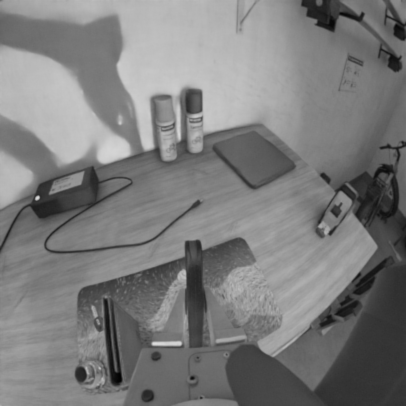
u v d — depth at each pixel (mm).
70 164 507
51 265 340
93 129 470
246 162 472
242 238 344
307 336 873
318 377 703
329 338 823
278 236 340
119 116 475
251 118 621
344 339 784
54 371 215
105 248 356
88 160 523
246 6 361
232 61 465
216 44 422
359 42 469
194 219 387
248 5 360
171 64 429
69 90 381
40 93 352
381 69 603
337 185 1385
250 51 455
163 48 396
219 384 70
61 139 449
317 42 463
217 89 513
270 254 319
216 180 455
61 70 343
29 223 421
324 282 267
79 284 313
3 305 279
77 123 442
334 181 1292
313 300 253
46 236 390
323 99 658
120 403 194
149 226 385
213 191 432
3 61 260
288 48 467
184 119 548
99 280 317
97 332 257
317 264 291
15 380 192
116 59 378
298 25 413
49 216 430
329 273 275
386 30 401
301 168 463
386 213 1156
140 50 383
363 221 1016
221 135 591
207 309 166
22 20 228
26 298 293
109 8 296
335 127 821
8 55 259
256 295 274
